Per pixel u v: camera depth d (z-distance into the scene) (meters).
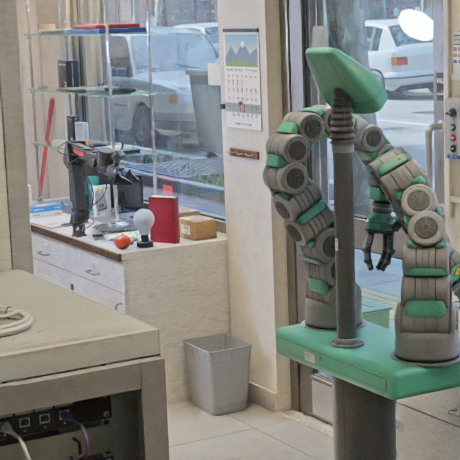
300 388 5.662
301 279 5.551
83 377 1.841
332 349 3.429
